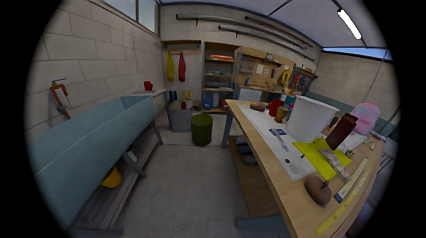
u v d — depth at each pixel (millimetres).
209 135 1293
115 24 572
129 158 587
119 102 863
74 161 178
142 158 828
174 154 1143
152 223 428
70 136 317
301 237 83
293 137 452
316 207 129
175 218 504
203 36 1776
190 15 1400
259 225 261
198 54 2004
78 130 386
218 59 1656
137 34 974
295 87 2482
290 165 282
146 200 577
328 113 271
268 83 2467
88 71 461
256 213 449
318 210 120
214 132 1681
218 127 1842
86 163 233
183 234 407
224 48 1810
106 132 378
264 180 691
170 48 1854
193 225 476
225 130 1170
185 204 624
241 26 1663
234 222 507
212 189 781
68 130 306
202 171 965
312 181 182
